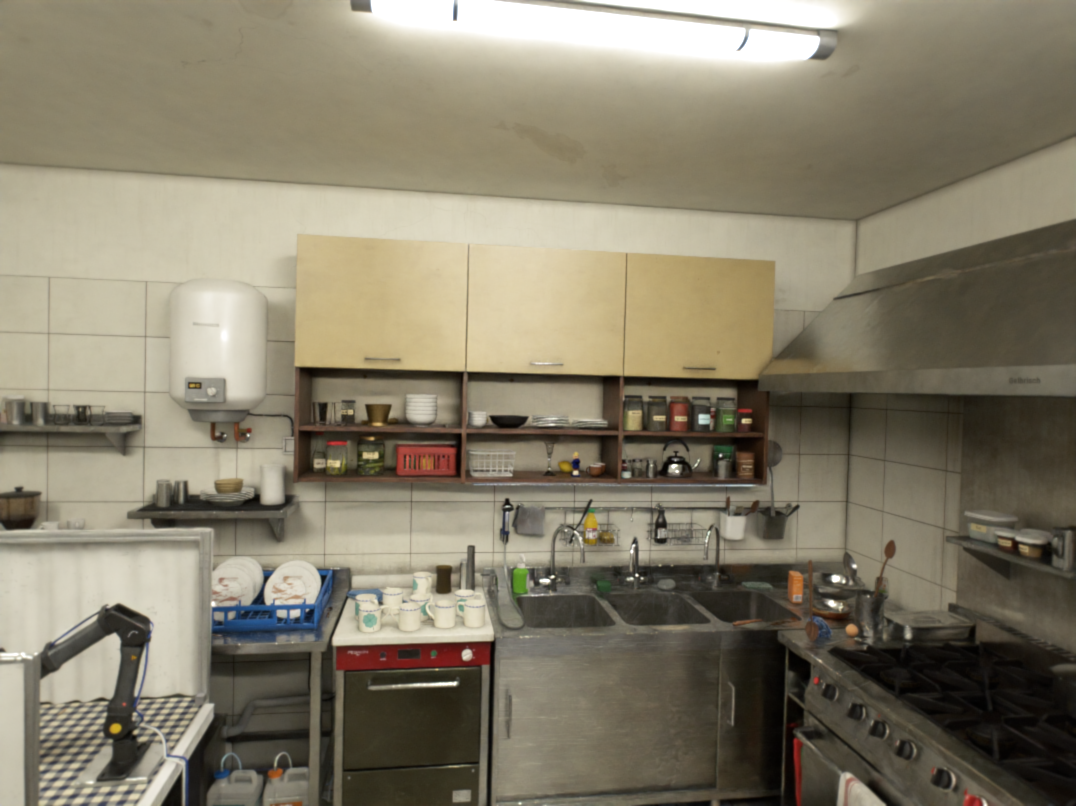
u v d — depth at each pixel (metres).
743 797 2.818
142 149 2.743
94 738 2.072
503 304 2.983
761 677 2.825
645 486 3.444
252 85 2.124
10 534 2.218
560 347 3.026
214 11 1.703
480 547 3.326
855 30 1.717
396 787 2.661
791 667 2.726
